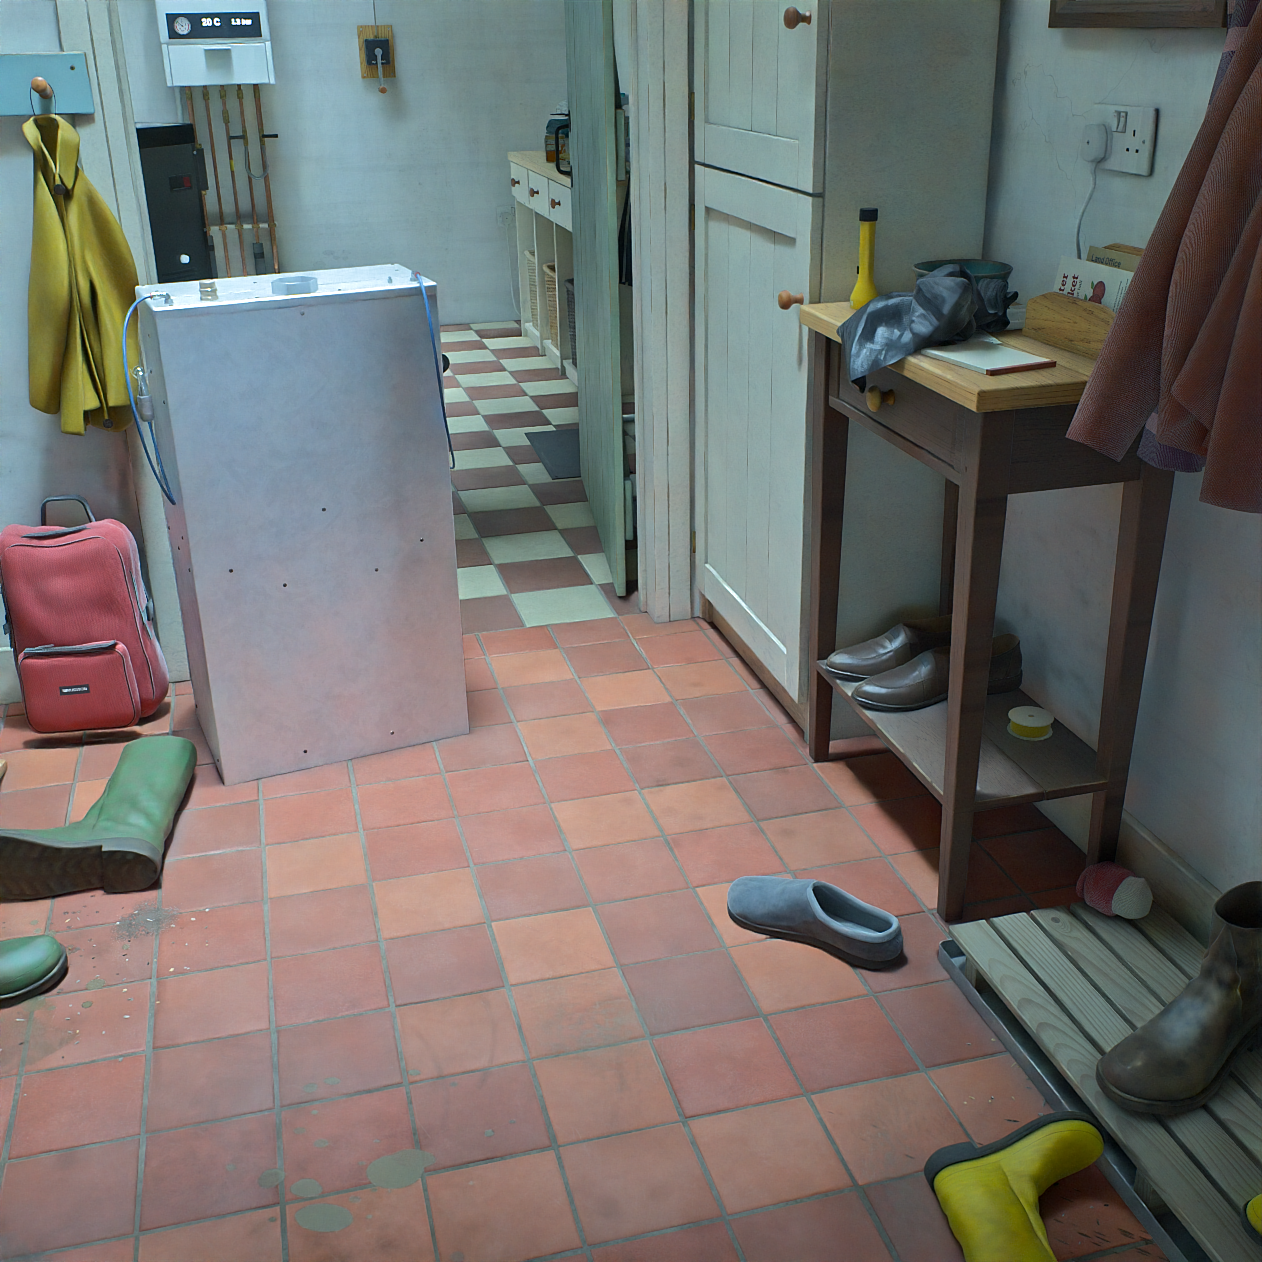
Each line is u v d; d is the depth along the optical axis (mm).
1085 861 2228
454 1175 1647
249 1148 1692
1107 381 1538
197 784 2509
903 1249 1535
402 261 6123
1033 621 2347
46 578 2591
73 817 2411
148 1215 1600
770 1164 1653
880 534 2477
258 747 2501
